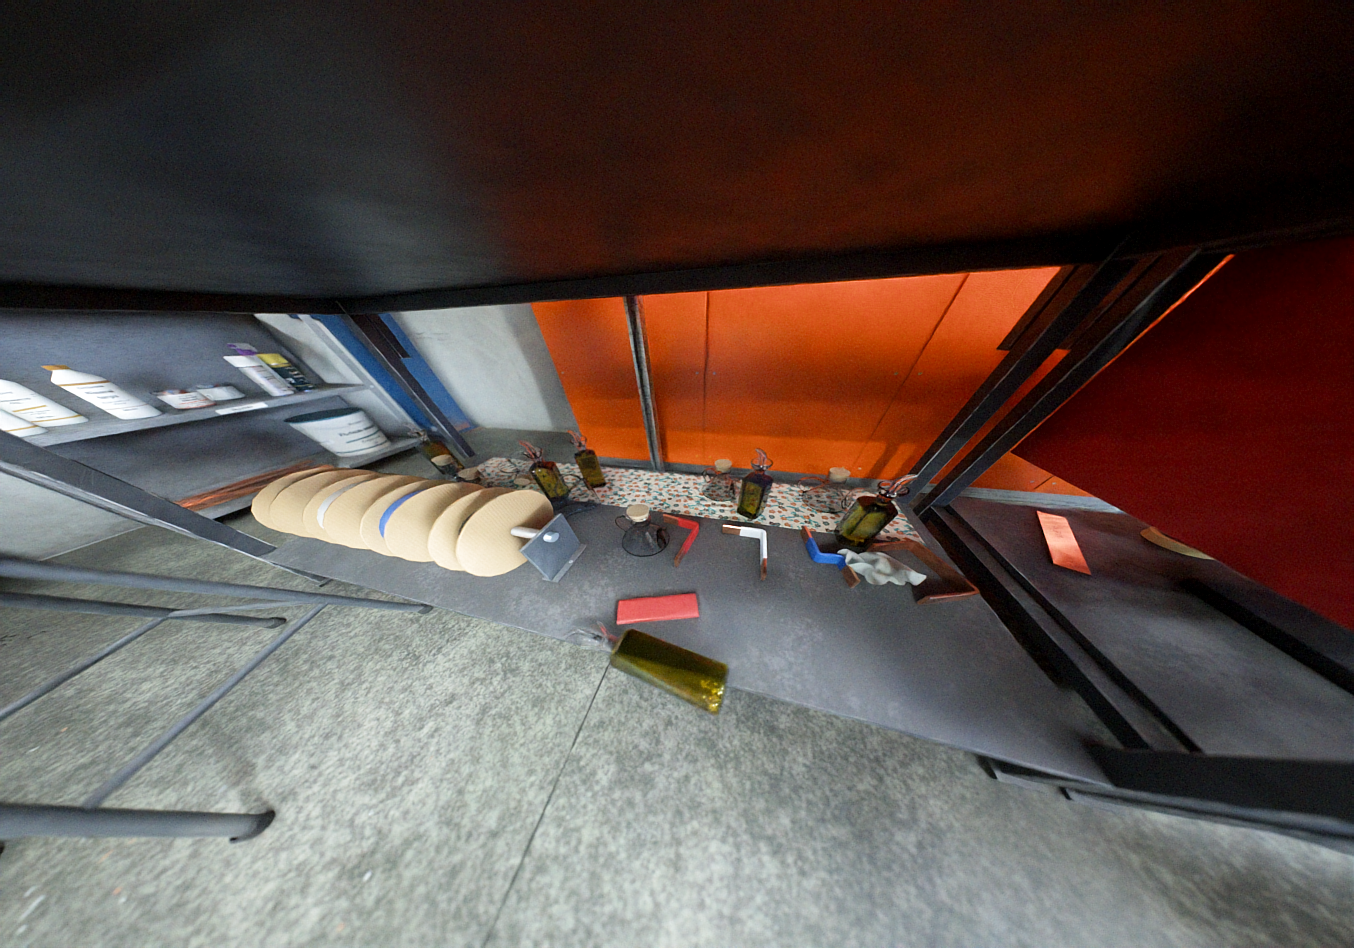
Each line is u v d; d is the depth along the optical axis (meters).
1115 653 0.406
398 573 0.592
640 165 0.168
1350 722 0.331
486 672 0.555
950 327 0.662
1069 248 0.376
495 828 0.380
